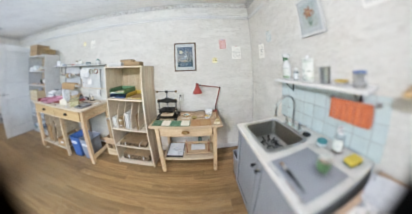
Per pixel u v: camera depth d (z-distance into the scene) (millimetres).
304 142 596
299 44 905
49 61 1462
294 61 983
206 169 1337
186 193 937
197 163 1467
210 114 1625
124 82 1797
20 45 1582
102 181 874
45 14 1162
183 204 793
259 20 1612
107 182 884
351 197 201
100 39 1818
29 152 735
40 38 1688
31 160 645
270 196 423
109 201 658
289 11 982
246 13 1994
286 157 512
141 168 1262
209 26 1942
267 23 1414
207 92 1886
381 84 275
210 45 1927
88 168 990
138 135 1596
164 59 1874
